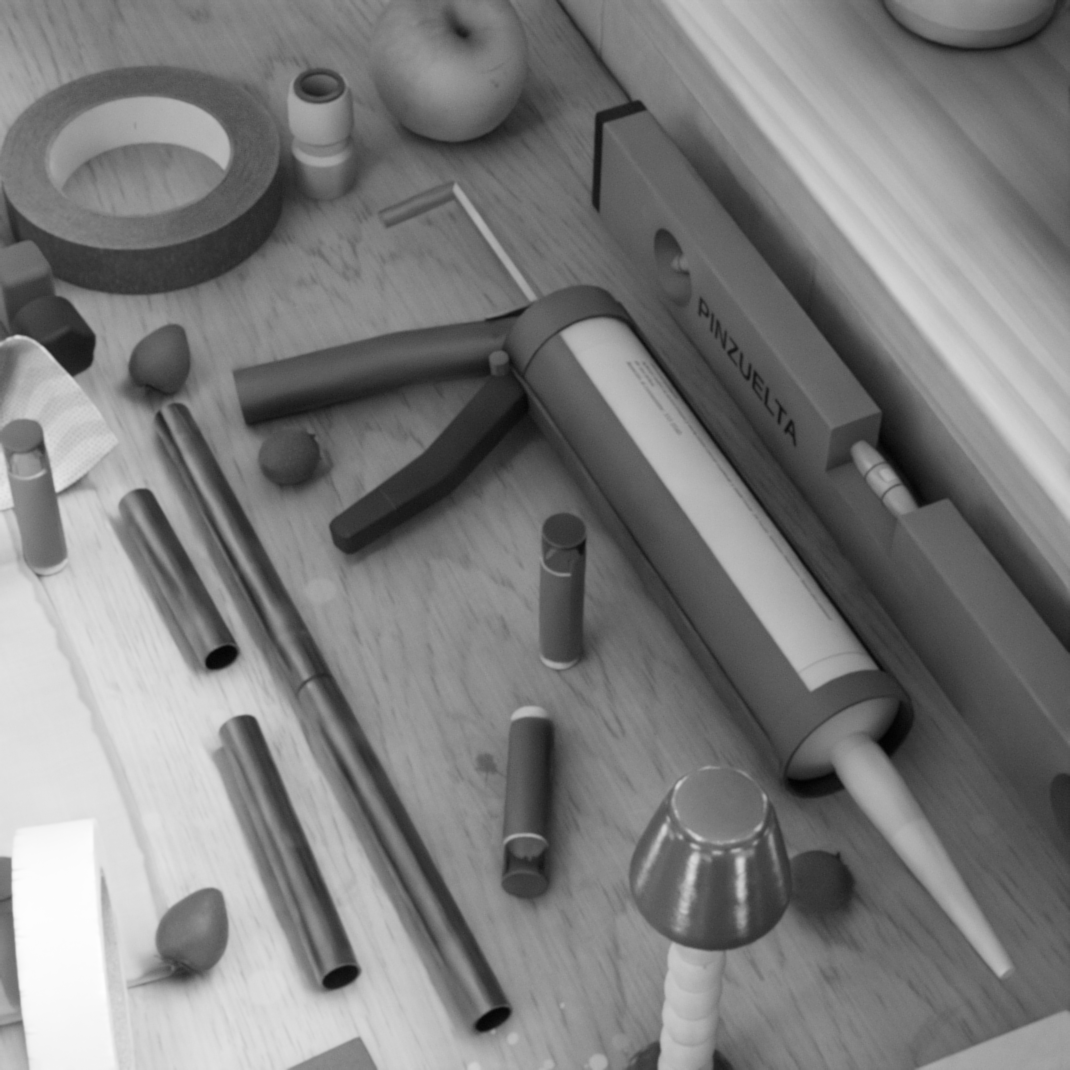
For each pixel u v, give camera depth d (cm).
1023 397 61.6
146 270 104.1
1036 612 87.9
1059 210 66.0
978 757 90.1
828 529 96.8
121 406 101.0
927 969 84.4
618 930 85.2
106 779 88.9
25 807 88.1
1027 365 62.3
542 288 105.7
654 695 91.8
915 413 97.3
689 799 68.6
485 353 99.1
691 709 91.4
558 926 85.3
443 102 107.3
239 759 88.1
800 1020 83.1
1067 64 70.0
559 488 98.3
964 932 82.3
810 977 84.1
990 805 88.8
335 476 98.6
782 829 88.0
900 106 68.7
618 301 105.2
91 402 97.1
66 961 71.6
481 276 106.1
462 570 95.6
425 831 87.8
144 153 111.0
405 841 85.7
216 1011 83.1
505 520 97.2
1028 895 86.3
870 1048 82.4
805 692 85.8
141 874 86.4
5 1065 81.7
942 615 89.9
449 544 96.4
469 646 93.2
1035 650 86.7
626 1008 83.3
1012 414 61.2
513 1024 82.9
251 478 98.5
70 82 110.1
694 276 100.9
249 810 87.3
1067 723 84.7
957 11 69.3
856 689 85.5
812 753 86.7
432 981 83.9
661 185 102.2
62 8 117.6
